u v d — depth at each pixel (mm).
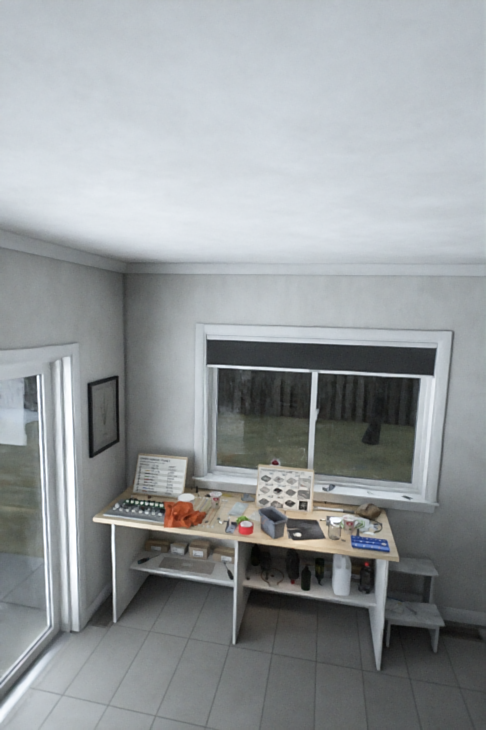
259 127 872
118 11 546
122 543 3222
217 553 3455
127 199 1460
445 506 3198
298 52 621
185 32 583
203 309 3370
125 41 606
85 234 2153
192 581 3695
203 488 3578
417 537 3272
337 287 3143
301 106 780
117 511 3114
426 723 2453
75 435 2889
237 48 615
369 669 2819
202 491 3532
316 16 545
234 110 802
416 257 2651
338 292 3147
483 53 612
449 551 3237
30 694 2571
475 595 3242
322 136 908
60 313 2671
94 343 3082
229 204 1490
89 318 2999
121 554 3215
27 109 820
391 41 591
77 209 1624
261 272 3231
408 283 3042
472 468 3123
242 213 1618
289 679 2725
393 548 2734
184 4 530
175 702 2543
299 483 3239
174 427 3556
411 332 3067
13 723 2389
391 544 2782
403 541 3298
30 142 983
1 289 2179
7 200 1516
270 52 623
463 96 731
